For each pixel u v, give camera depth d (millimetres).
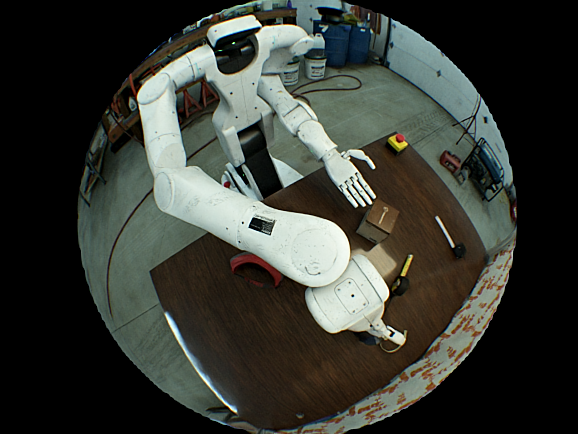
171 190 307
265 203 693
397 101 2177
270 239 253
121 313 1122
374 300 224
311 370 475
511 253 327
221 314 545
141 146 1921
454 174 1701
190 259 613
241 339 515
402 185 723
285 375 468
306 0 2132
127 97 1355
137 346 1006
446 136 1954
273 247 248
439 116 2137
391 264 603
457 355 277
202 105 2146
